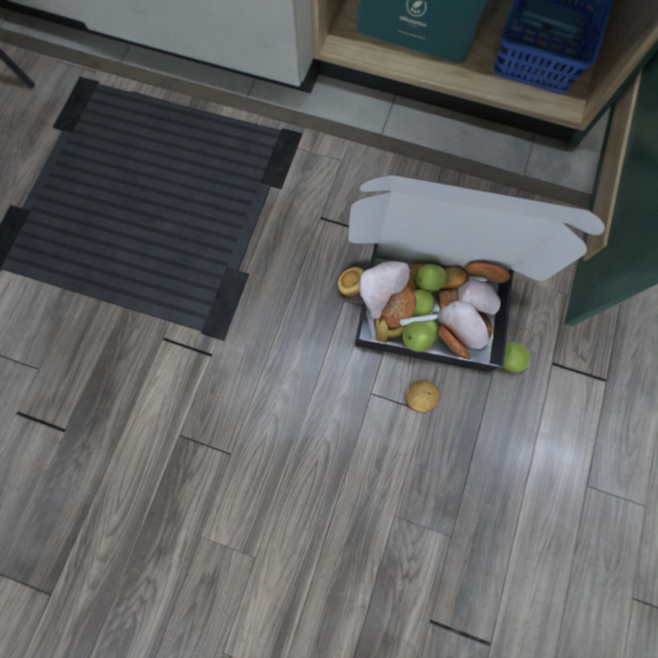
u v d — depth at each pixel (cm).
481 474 95.8
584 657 87.1
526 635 88.1
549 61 109.4
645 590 89.8
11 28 127.9
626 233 77.8
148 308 105.7
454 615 89.2
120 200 113.0
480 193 70.6
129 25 109.8
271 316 105.3
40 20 128.6
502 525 93.2
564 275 106.8
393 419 99.0
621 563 91.1
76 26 126.3
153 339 104.3
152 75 123.0
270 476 96.3
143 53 125.2
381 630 88.7
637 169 81.4
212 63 122.1
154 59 124.6
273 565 91.9
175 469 96.9
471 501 94.5
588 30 107.4
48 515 94.9
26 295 107.5
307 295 106.5
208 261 108.3
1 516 95.0
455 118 118.3
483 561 91.5
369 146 116.5
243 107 119.8
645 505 93.7
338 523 93.8
